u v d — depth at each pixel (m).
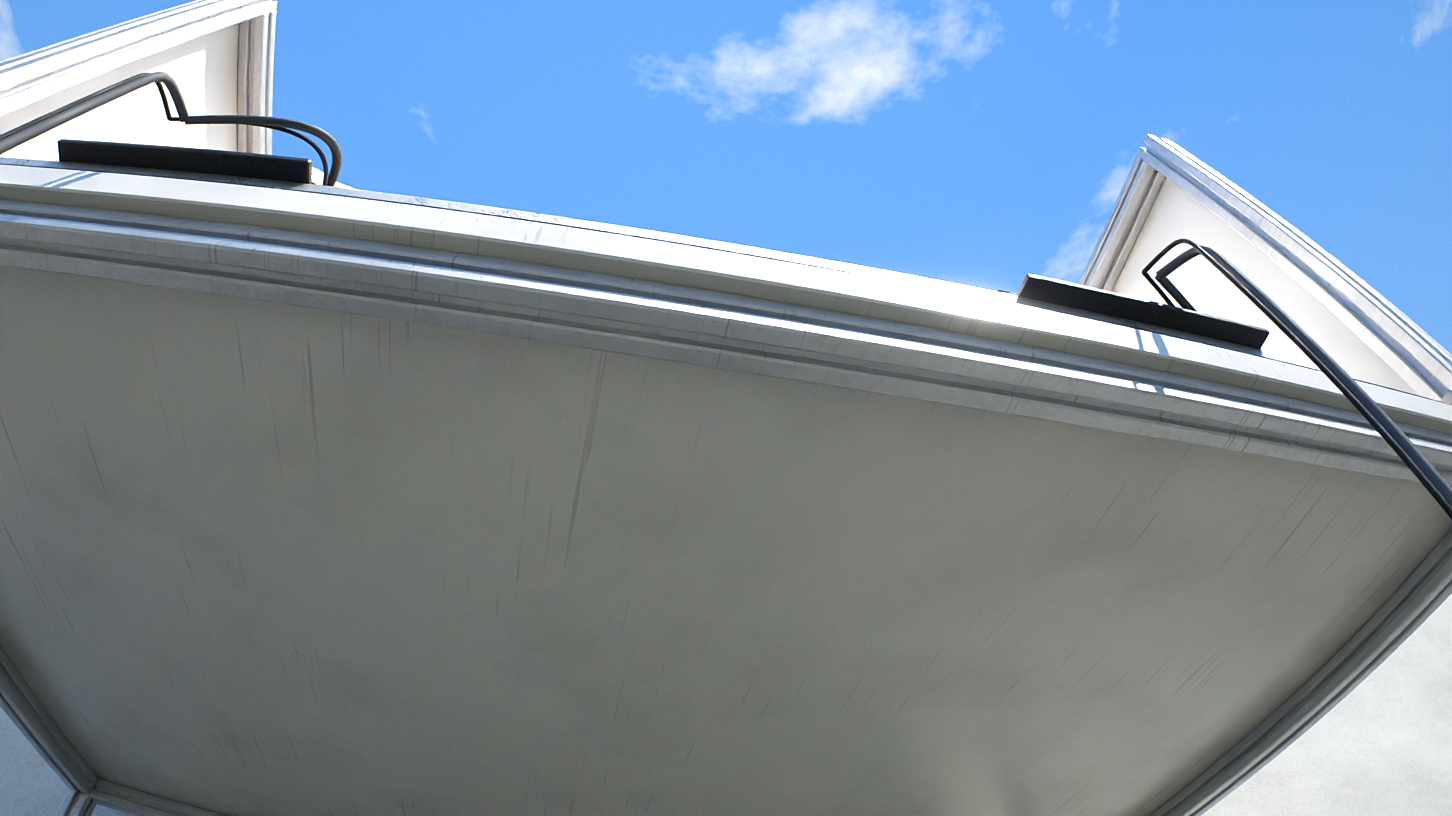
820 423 0.487
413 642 0.621
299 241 0.402
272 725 0.720
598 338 0.416
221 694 0.691
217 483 0.522
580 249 0.424
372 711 0.690
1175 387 0.456
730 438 0.494
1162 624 0.610
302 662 0.647
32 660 0.691
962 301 0.459
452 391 0.474
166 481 0.522
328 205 0.419
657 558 0.557
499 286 0.399
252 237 0.400
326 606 0.598
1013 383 0.431
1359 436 0.454
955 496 0.522
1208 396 0.446
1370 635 0.623
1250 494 0.525
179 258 0.385
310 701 0.686
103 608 0.620
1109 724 0.703
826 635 0.608
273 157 0.458
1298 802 1.320
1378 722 1.527
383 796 0.802
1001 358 0.431
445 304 0.410
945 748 0.716
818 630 0.604
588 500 0.525
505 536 0.546
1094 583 0.576
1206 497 0.525
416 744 0.723
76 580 0.599
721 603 0.585
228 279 0.394
